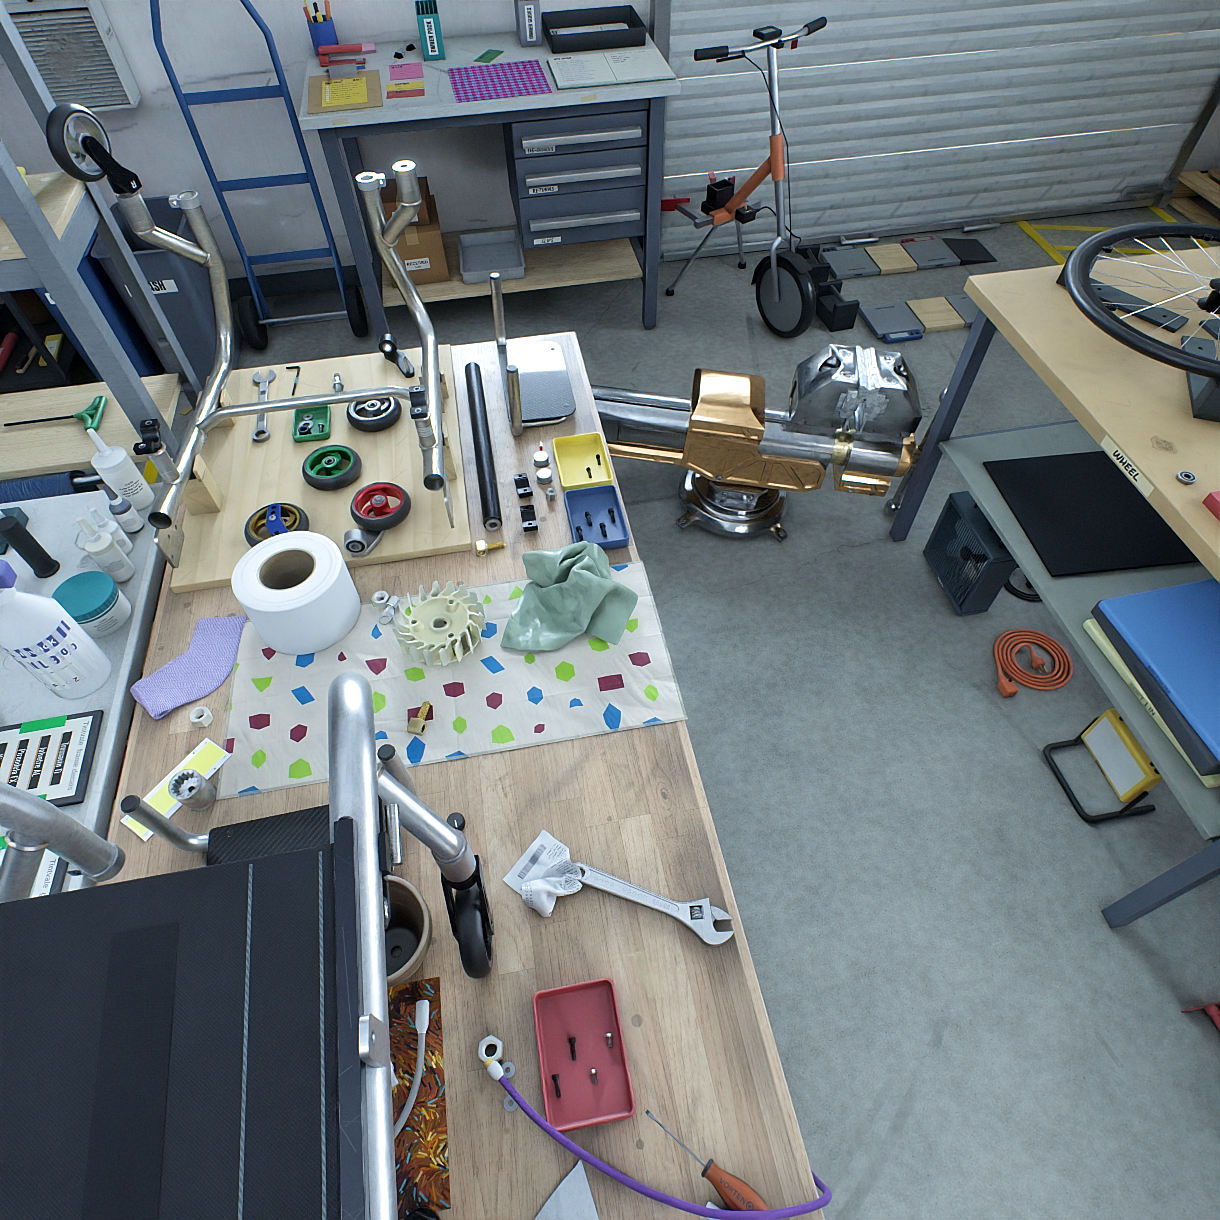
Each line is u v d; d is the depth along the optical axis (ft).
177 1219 1.284
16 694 3.644
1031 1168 4.843
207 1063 1.389
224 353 4.873
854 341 10.253
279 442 4.625
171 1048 1.400
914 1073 5.167
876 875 5.971
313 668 3.696
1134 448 4.724
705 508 8.097
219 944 1.482
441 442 4.072
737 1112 2.581
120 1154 1.323
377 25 8.964
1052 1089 5.096
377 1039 1.400
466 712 3.532
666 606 7.610
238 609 3.929
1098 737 6.211
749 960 2.868
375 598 3.890
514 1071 2.661
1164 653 5.175
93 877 2.489
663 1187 2.463
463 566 4.076
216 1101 1.362
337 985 1.438
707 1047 2.698
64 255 3.719
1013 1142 4.926
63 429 4.732
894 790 6.392
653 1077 2.647
